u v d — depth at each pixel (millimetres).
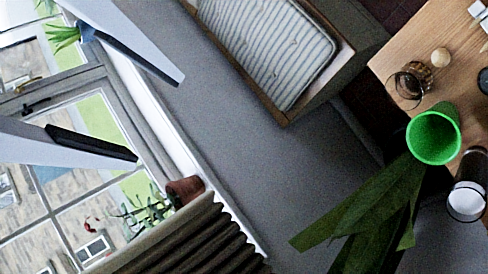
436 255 816
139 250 655
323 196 1095
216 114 1078
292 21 861
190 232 730
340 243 1018
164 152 1070
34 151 54
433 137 424
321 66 871
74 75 1061
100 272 575
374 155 1337
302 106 1032
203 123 1034
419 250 930
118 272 601
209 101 1094
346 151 1277
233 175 980
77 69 1087
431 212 1117
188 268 674
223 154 1005
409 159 817
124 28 63
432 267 775
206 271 686
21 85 910
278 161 1089
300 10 838
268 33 935
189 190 899
